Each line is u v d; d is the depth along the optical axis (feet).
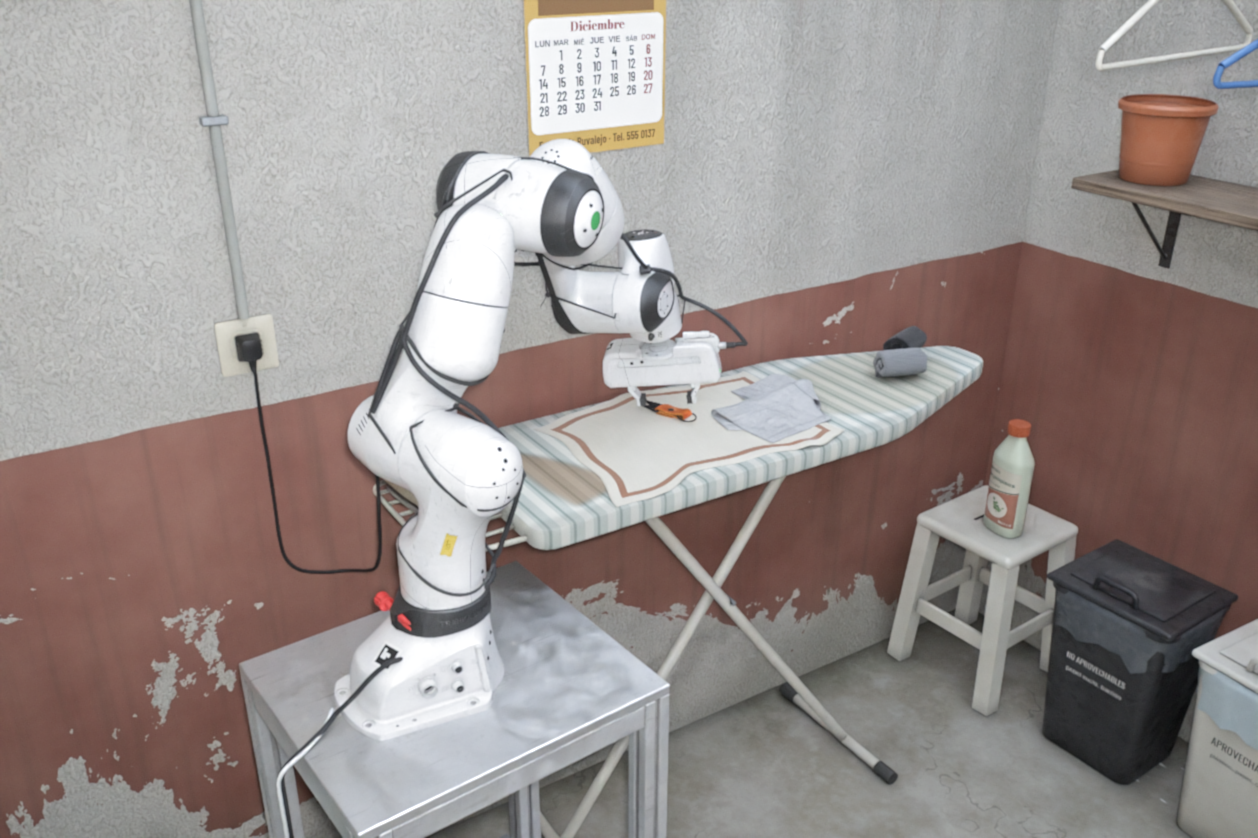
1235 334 7.047
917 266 7.758
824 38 6.612
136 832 6.060
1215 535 7.480
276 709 4.713
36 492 5.128
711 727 8.189
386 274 5.665
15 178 4.628
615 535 7.152
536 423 6.303
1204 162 6.967
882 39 6.853
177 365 5.266
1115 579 7.465
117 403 5.181
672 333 5.993
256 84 5.001
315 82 5.136
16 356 4.877
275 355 5.479
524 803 6.282
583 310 5.641
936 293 7.967
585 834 7.242
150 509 5.446
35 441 5.047
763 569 8.045
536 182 4.333
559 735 4.563
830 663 8.883
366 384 5.825
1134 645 7.146
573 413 6.420
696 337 6.081
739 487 5.794
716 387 6.769
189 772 6.099
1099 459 8.131
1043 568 8.812
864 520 8.464
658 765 5.026
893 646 8.914
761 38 6.371
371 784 4.308
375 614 5.348
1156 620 7.062
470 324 4.215
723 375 6.950
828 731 8.148
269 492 5.752
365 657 4.662
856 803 7.492
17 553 5.182
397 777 4.343
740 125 6.513
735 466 5.814
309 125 5.191
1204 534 7.548
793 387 6.495
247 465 5.634
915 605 8.684
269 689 4.834
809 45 6.571
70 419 5.094
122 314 5.050
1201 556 7.605
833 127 6.898
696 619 6.937
